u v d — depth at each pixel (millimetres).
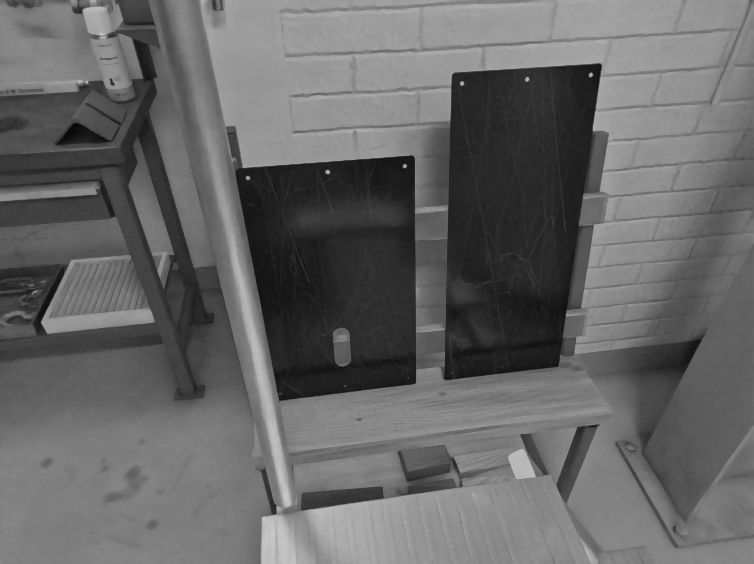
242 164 1031
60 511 1437
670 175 1329
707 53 1147
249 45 1001
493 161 964
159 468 1530
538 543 613
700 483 1310
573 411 1091
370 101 1100
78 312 1559
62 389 1755
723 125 1263
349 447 1039
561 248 1065
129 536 1383
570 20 1060
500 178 980
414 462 1413
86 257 1970
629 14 1071
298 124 1108
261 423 535
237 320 447
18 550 1361
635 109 1202
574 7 1046
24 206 1248
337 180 938
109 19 1263
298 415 1104
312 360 1099
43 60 1553
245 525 1401
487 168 968
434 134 1167
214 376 1790
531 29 1060
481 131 936
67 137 1201
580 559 600
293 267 1000
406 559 600
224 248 400
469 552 606
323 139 1136
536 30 1062
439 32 1037
